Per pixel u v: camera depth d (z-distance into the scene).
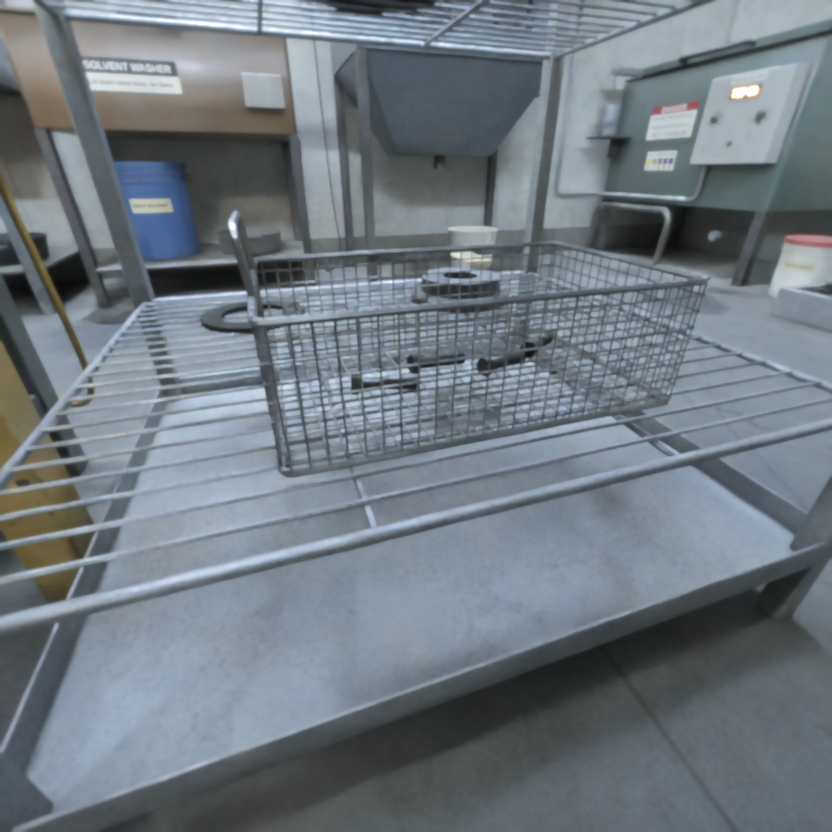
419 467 0.646
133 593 0.229
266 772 0.403
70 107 0.597
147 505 0.573
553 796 0.388
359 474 0.318
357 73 1.651
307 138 2.218
